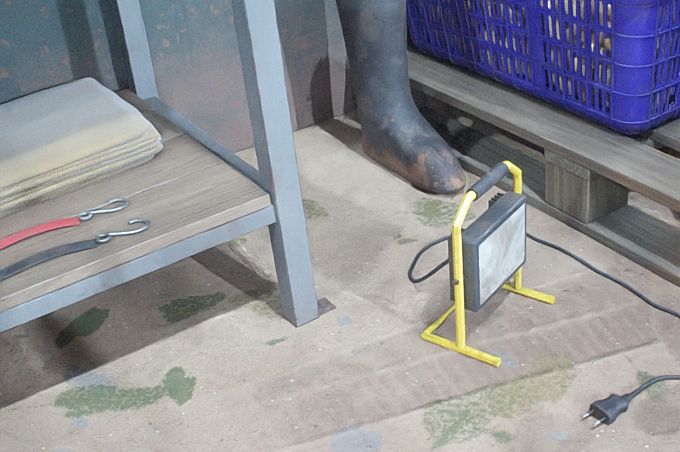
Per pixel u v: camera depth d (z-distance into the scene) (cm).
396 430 109.4
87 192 124.9
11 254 112.3
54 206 122.5
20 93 152.7
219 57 170.8
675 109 139.5
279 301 135.6
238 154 180.8
